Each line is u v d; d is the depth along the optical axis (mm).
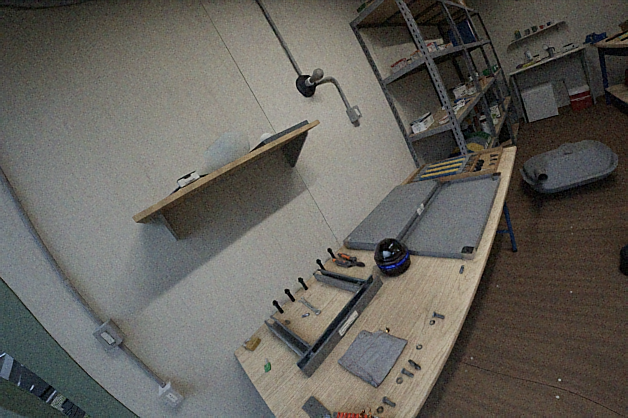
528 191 1870
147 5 756
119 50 701
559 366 692
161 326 720
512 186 2082
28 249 504
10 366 1070
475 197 949
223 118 925
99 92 663
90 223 632
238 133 958
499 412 701
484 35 3246
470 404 812
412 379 449
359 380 511
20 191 502
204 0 901
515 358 869
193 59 866
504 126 2756
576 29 2251
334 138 1276
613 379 567
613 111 1924
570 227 1264
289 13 1179
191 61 861
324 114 1251
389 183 1531
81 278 596
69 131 605
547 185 1494
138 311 685
